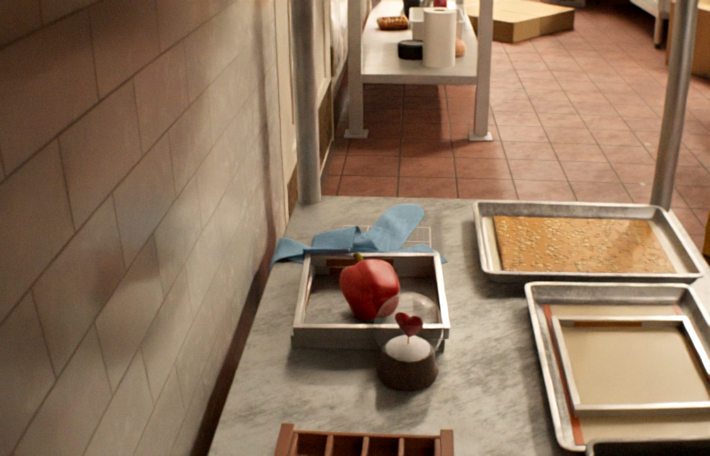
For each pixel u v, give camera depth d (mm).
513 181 1948
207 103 853
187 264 795
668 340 906
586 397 813
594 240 1146
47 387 466
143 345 659
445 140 2231
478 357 897
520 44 3463
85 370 530
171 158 730
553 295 1003
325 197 1325
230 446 758
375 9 3178
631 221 1206
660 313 963
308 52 1176
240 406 817
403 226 1206
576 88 2776
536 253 1110
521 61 3150
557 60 3185
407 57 2312
